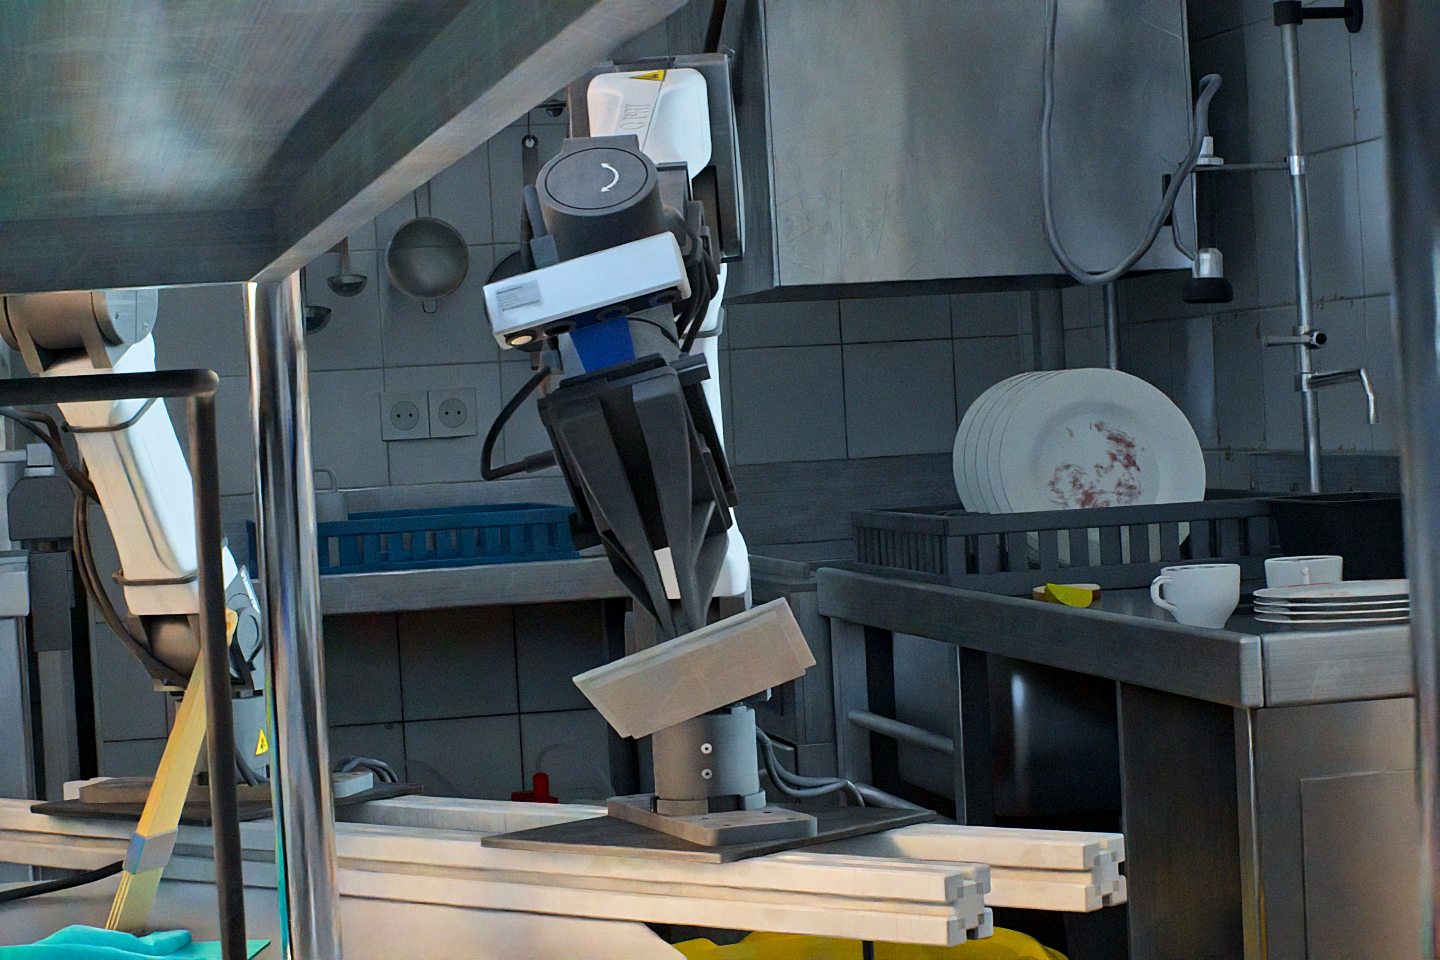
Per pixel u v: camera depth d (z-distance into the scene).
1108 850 1.941
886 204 4.712
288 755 1.750
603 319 1.539
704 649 1.509
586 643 5.976
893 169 4.713
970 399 6.102
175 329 5.835
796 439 6.043
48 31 0.935
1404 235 0.260
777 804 2.141
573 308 1.526
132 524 2.276
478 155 5.930
